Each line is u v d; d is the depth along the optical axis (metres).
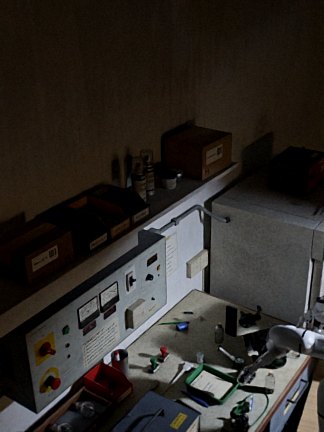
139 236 2.276
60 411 2.170
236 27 2.705
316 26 3.512
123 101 2.138
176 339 2.597
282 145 3.510
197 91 2.552
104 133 2.091
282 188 2.905
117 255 1.946
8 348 1.820
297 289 2.712
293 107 3.513
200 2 2.406
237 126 2.953
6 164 1.745
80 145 2.000
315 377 2.579
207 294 2.914
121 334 2.182
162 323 2.693
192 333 2.634
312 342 1.974
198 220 2.844
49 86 1.815
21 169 1.800
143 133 2.290
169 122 2.426
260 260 2.773
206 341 2.581
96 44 1.947
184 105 2.491
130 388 2.285
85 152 2.030
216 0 2.505
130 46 2.097
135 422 1.966
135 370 2.419
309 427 2.322
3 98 1.677
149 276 2.227
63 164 1.951
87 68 1.938
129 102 2.169
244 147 3.079
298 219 2.627
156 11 2.175
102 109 2.051
